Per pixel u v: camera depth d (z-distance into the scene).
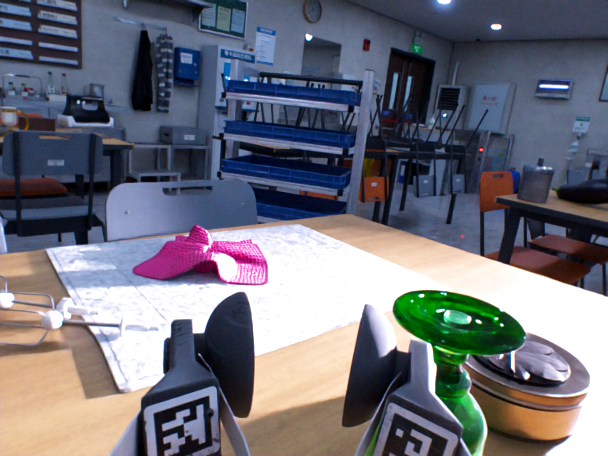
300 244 0.803
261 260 0.674
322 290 0.607
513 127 7.505
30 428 0.310
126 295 0.526
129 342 0.428
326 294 0.595
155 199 0.912
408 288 0.648
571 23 5.808
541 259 2.019
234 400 0.125
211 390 0.108
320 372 0.422
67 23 3.891
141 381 0.371
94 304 0.495
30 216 1.812
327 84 6.268
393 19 6.830
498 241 4.109
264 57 5.428
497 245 3.959
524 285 0.728
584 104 6.666
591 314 0.635
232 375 0.123
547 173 1.631
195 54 4.702
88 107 3.811
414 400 0.108
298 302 0.561
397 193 6.191
